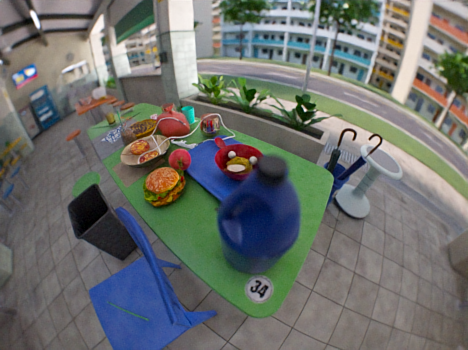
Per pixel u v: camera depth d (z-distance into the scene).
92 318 0.589
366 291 0.801
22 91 1.932
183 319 0.341
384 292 0.753
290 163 0.662
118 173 0.595
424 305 0.510
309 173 0.620
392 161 0.974
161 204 0.474
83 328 0.501
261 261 0.240
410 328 0.432
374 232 1.158
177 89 1.971
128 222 0.367
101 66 3.929
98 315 0.389
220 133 0.830
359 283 0.858
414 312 0.516
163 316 0.461
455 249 0.649
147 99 2.849
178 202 0.504
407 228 1.133
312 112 1.236
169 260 1.024
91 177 0.993
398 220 1.222
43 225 1.004
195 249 0.395
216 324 0.739
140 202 0.496
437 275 0.642
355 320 0.664
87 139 2.384
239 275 0.350
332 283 0.895
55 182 1.511
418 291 0.635
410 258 0.891
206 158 0.663
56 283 0.656
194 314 0.549
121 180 0.567
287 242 0.222
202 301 0.840
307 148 1.395
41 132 3.434
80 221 0.769
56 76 3.083
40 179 1.539
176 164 0.542
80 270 0.824
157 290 0.535
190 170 0.602
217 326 0.730
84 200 0.837
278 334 0.687
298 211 0.218
